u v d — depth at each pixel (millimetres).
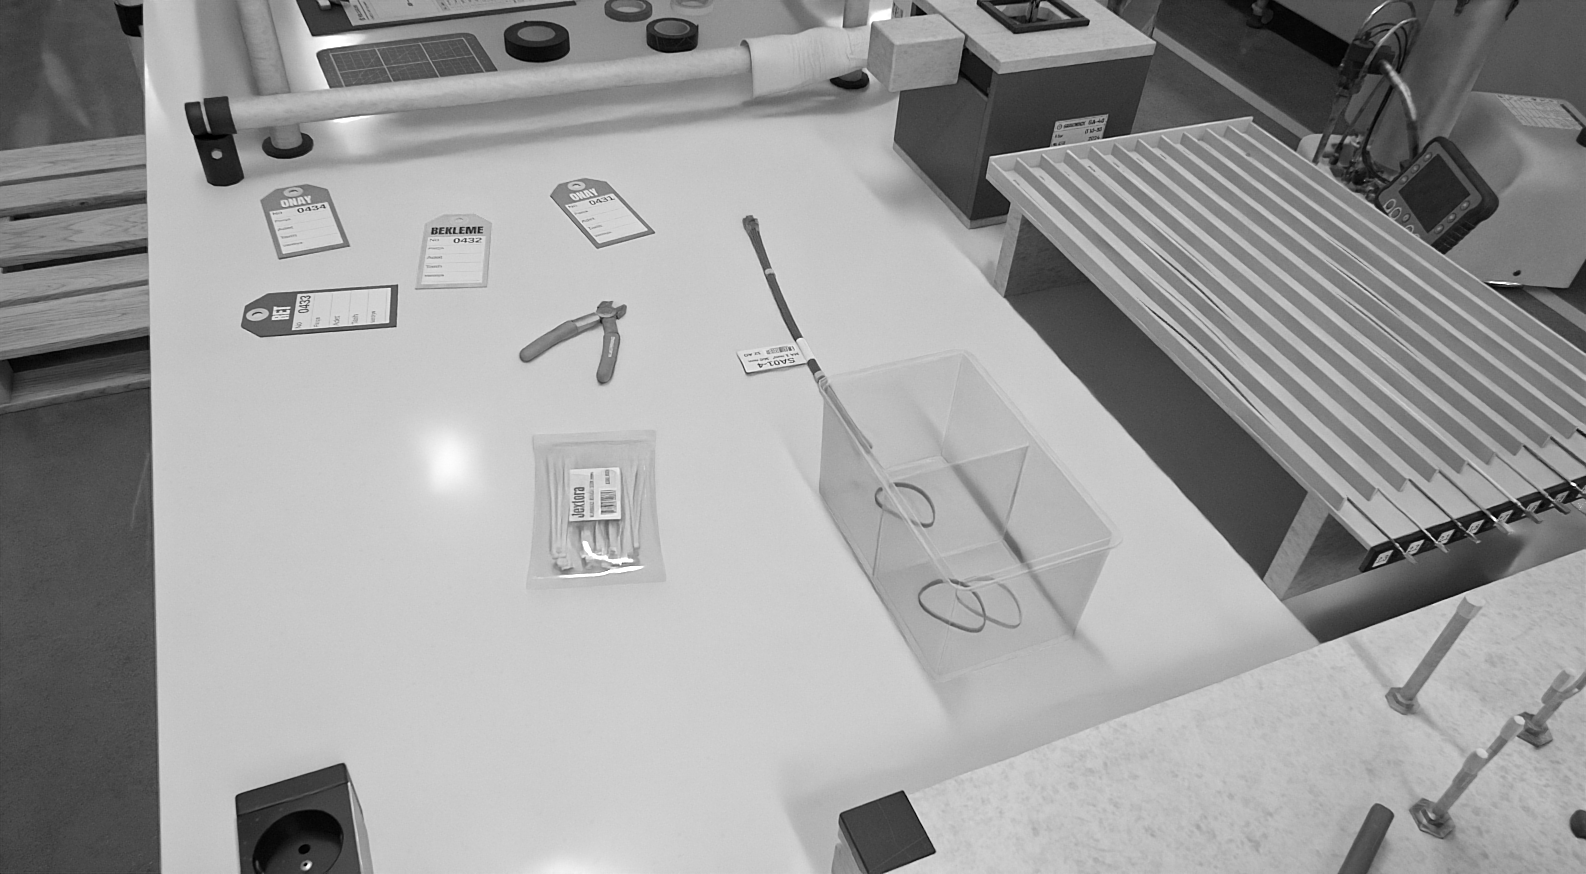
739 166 1181
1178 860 551
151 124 1153
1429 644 665
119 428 2186
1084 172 999
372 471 815
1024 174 992
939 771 669
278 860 568
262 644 699
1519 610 691
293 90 1229
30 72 3207
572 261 1030
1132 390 952
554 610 735
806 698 699
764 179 1165
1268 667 643
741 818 637
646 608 742
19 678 1765
